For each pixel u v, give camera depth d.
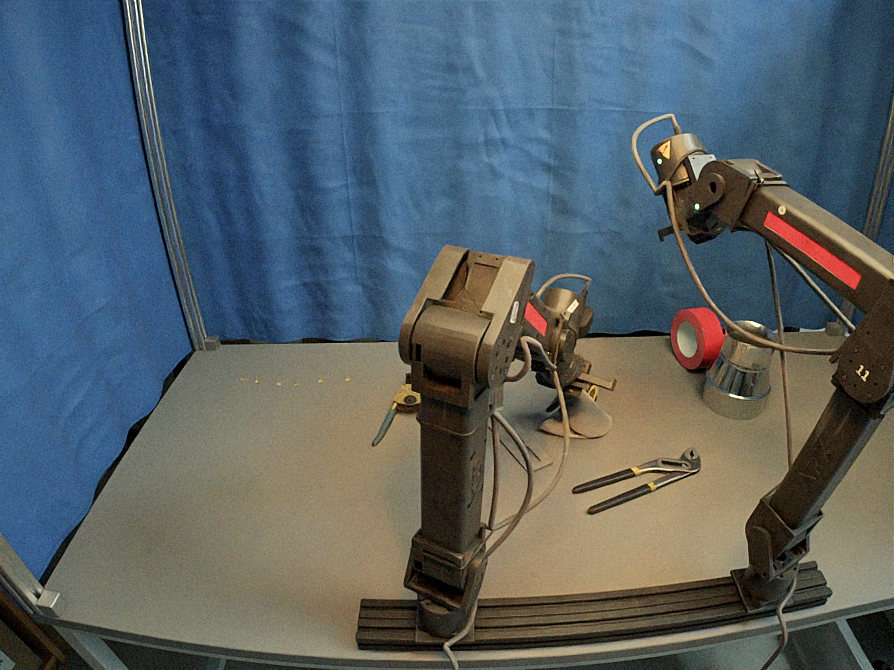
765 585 0.563
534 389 1.069
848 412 0.437
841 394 0.443
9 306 0.636
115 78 0.868
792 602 0.572
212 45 0.925
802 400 0.993
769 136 1.017
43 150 0.699
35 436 0.665
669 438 0.924
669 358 1.151
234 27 0.905
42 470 0.676
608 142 1.033
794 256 0.471
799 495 0.506
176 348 1.164
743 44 0.923
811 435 0.485
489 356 0.419
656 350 1.182
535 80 0.978
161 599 0.641
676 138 0.601
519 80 0.975
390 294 1.184
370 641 0.585
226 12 0.890
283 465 0.889
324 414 1.011
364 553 0.731
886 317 0.372
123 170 0.934
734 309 1.226
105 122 0.860
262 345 1.237
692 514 0.767
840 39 0.900
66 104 0.727
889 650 1.177
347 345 1.231
